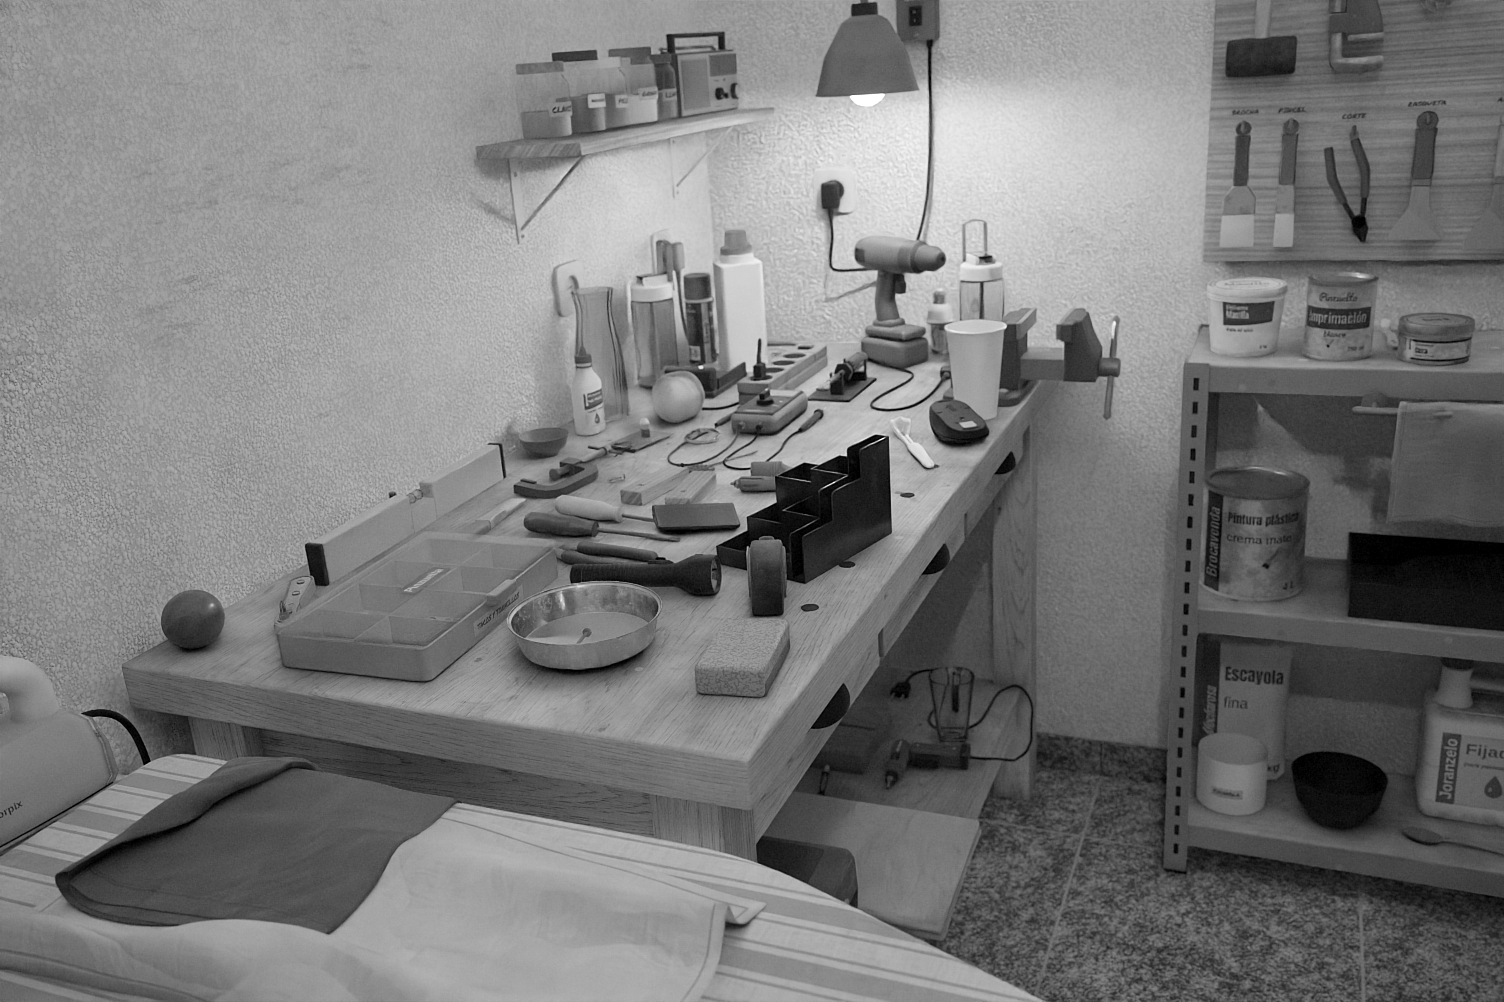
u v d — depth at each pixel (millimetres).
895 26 2352
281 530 1560
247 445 1501
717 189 2580
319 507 1618
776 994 842
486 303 1915
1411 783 2388
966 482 1726
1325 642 2115
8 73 1205
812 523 1441
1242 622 2156
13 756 1103
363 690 1246
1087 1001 2054
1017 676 2511
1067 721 2662
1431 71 2042
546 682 1236
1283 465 2341
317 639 1277
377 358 1700
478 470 1784
